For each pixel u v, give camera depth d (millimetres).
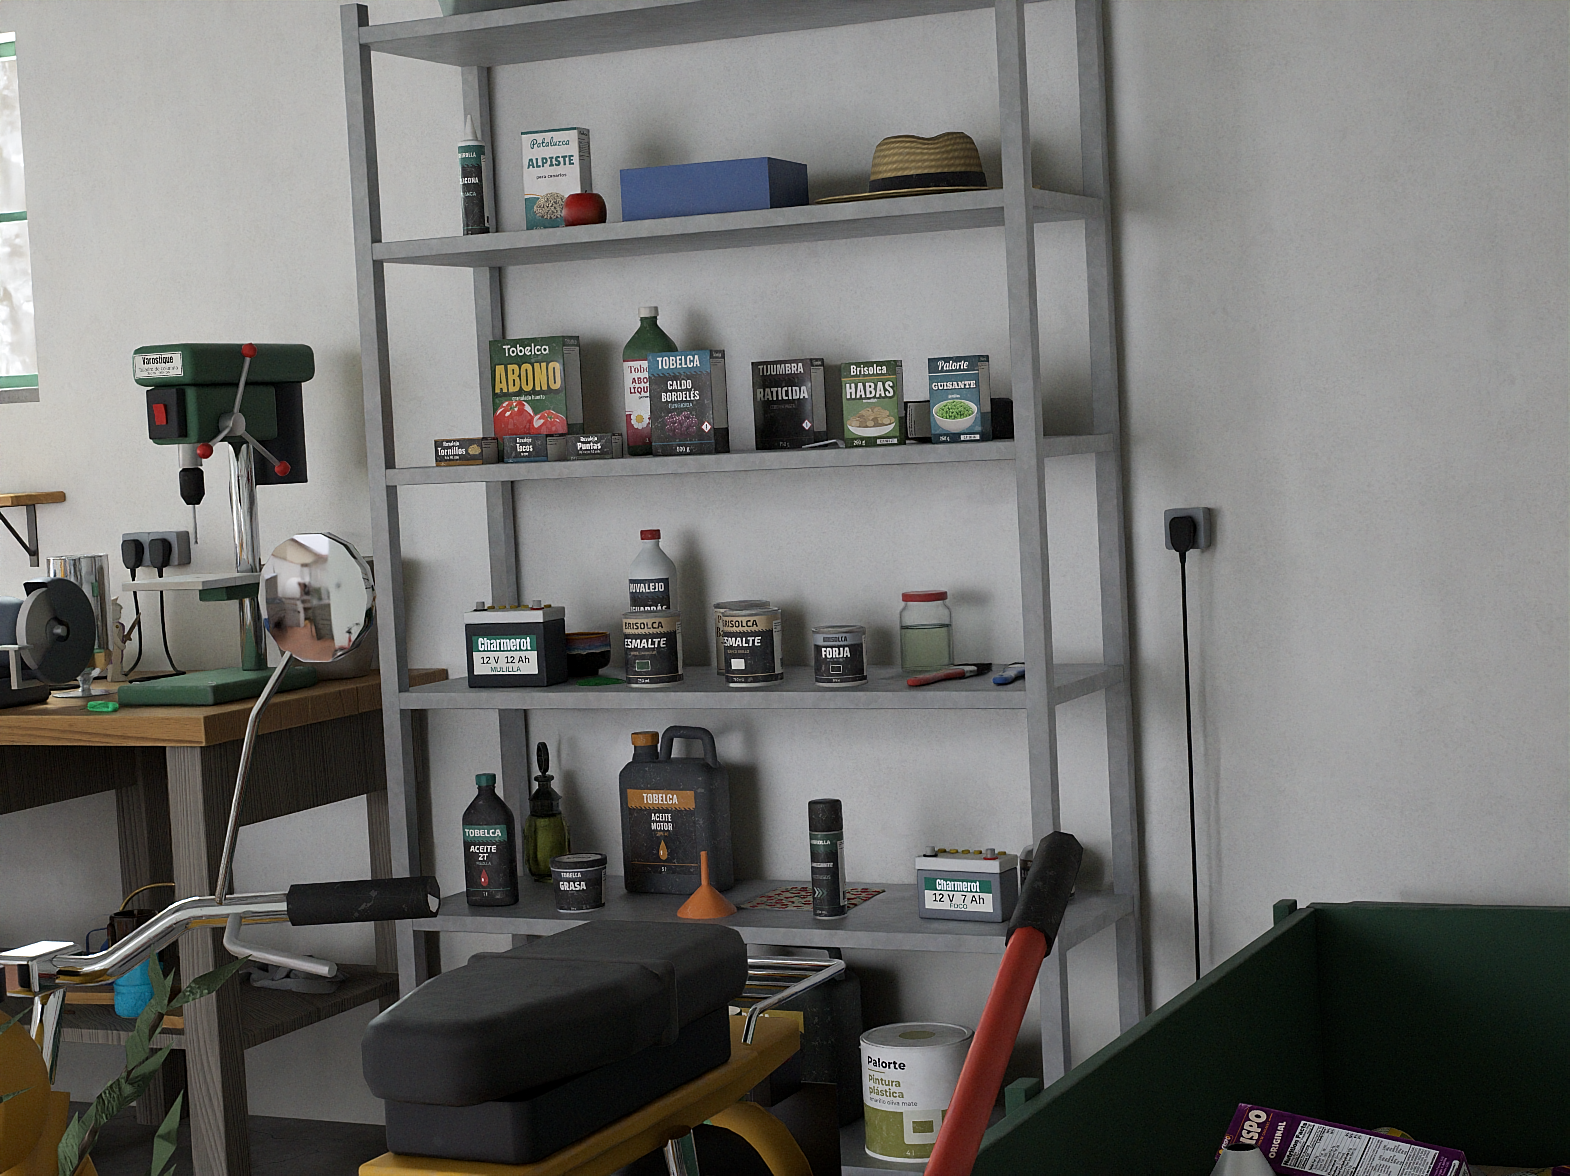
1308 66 4261
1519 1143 3113
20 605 4668
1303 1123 2353
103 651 4824
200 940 4459
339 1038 5198
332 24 5024
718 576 4773
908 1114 4290
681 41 4674
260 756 4605
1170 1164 2648
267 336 5141
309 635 1836
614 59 4780
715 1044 2723
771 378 4552
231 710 4430
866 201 4146
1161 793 4458
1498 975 3112
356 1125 5177
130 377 5285
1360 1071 3188
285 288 5115
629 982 2517
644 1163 2717
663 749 4689
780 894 4593
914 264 4569
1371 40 4216
